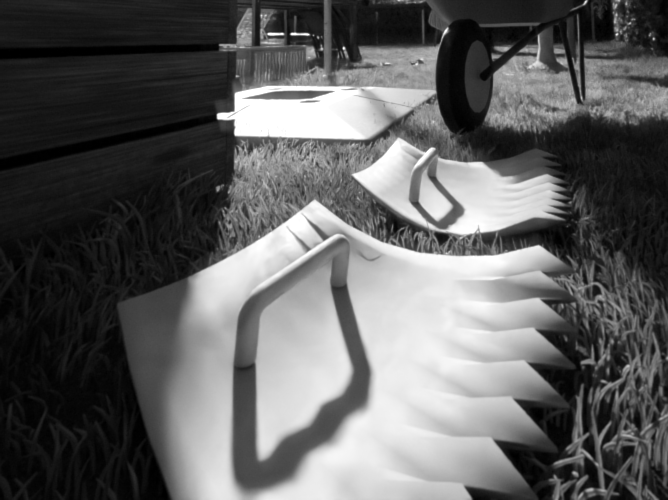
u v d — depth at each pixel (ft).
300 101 4.783
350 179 2.856
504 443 0.856
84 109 1.954
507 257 1.550
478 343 1.218
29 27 1.780
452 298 1.458
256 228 1.807
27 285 1.415
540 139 3.879
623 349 1.253
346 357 1.227
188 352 1.122
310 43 78.961
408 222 2.004
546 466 0.874
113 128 2.066
